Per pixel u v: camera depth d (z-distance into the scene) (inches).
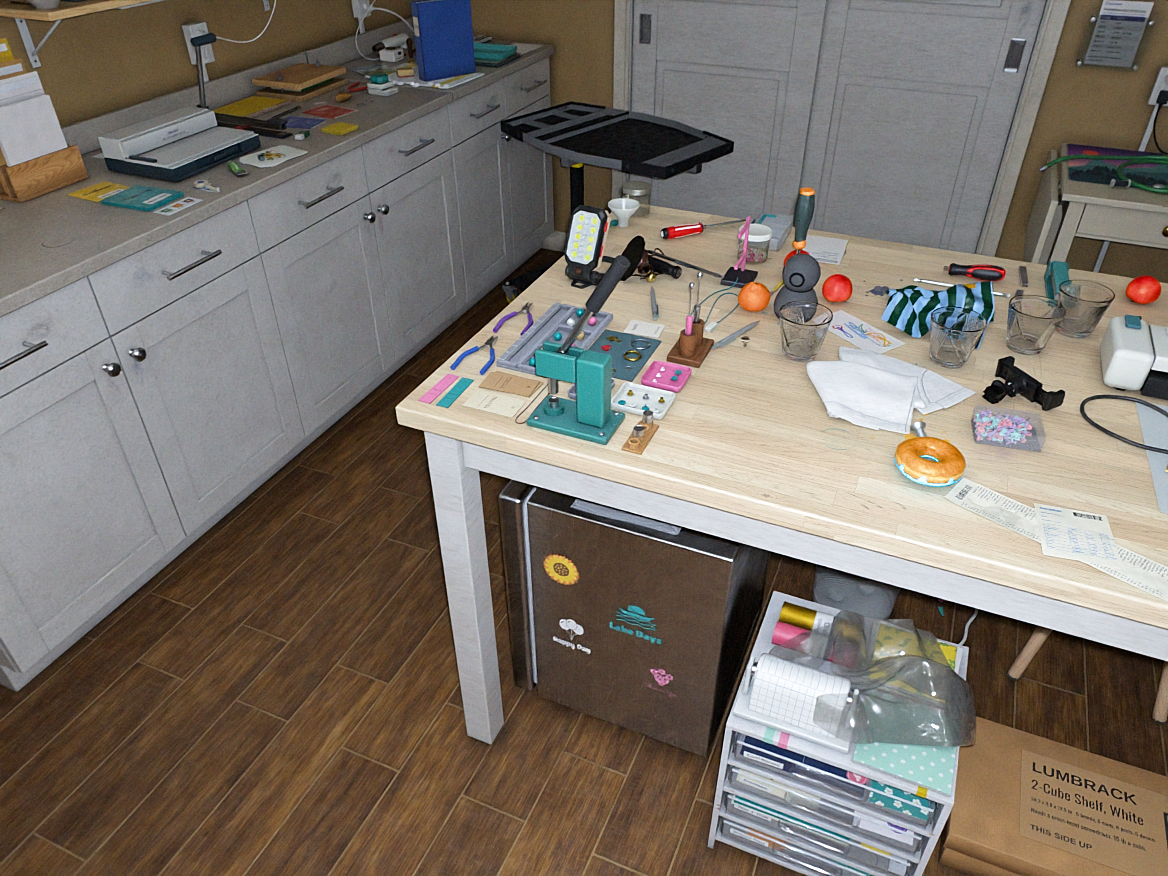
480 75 121.86
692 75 134.16
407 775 72.33
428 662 82.04
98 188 84.99
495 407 53.68
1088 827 63.51
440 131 116.33
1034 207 120.63
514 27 140.67
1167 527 44.41
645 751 74.09
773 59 128.06
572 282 67.88
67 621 79.18
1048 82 115.07
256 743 74.91
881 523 44.76
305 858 66.58
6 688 79.80
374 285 110.74
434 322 126.60
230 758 73.72
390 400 119.20
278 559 93.60
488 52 130.92
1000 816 64.27
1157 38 107.86
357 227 105.23
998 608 45.93
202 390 88.19
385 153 106.38
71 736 75.57
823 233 76.13
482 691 70.26
